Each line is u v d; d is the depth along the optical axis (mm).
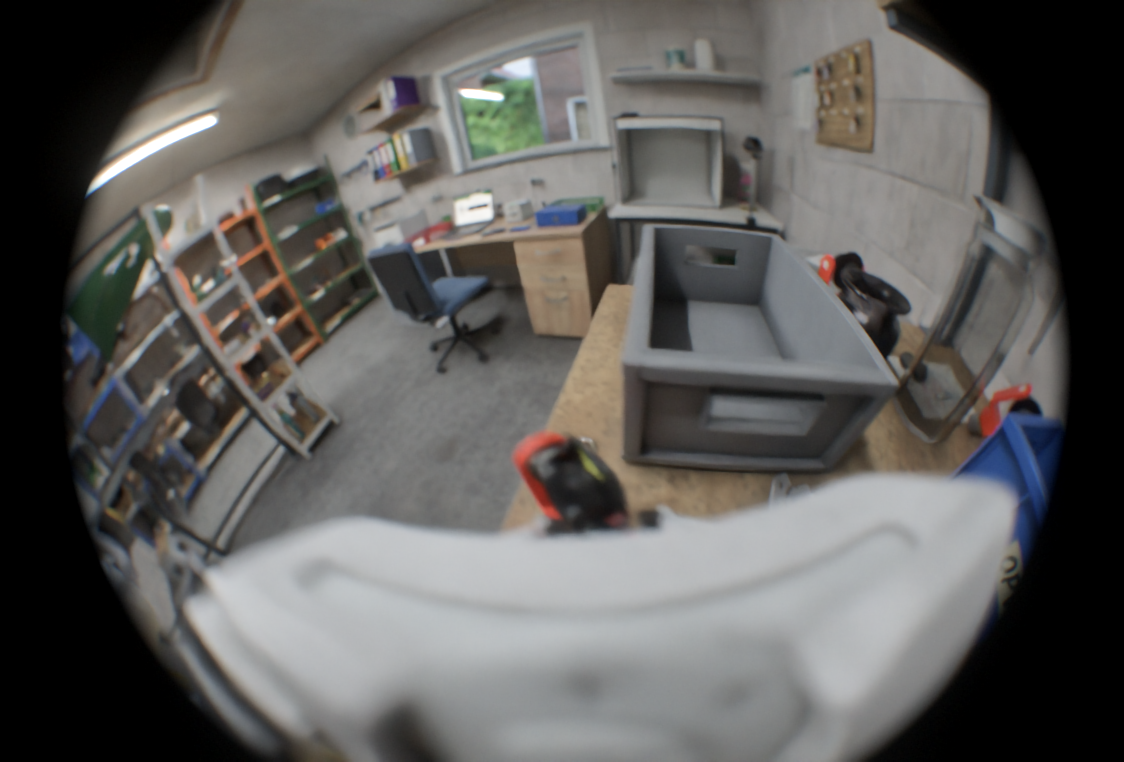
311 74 940
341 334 2671
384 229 1967
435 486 1204
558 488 113
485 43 1247
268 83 691
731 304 398
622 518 106
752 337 334
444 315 1538
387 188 2316
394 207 2457
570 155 1778
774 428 171
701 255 1978
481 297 2636
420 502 1142
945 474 117
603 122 1532
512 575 56
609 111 1479
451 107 1700
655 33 1000
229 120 705
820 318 206
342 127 1873
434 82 1499
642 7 879
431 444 1400
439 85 1516
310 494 1170
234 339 901
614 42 1116
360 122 1819
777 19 482
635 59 1171
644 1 841
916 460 148
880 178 380
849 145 455
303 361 2396
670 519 100
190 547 664
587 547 69
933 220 236
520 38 1187
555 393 1568
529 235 1480
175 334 612
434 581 51
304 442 1331
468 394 1656
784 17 427
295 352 2349
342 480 1247
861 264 247
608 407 295
